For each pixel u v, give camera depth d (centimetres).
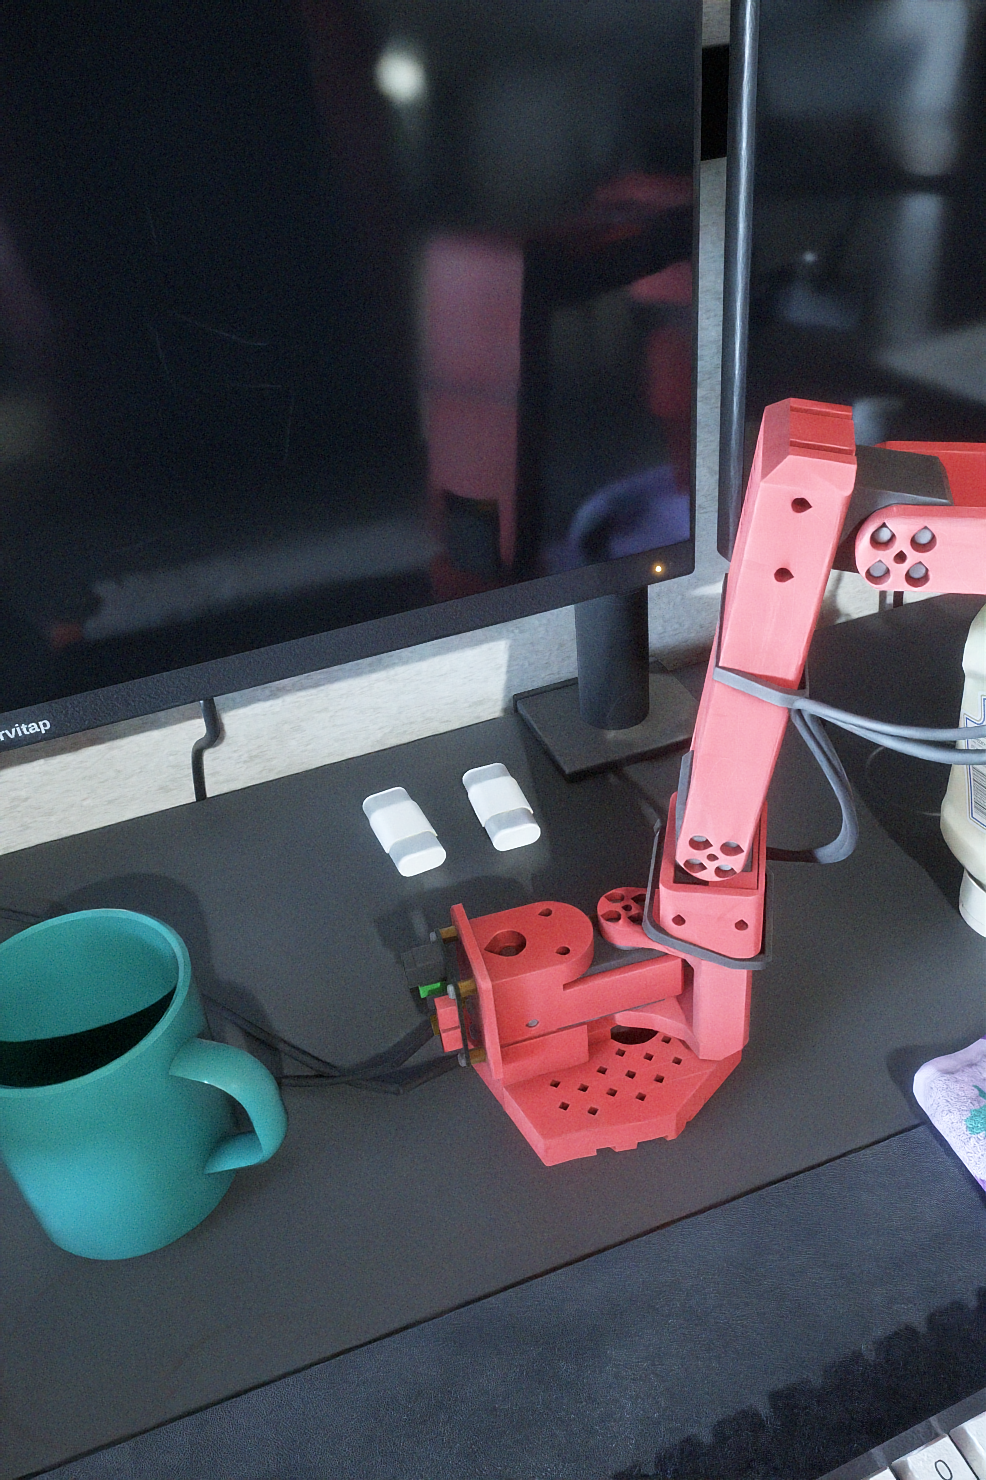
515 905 55.3
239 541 41.7
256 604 43.2
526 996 42.4
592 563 47.2
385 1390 37.7
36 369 36.5
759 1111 45.2
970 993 48.9
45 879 59.5
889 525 30.5
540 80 37.0
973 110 42.5
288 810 62.4
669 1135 44.3
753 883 39.2
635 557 47.8
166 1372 39.1
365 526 43.0
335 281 38.1
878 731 31.8
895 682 67.1
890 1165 42.6
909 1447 33.0
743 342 44.4
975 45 41.2
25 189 33.9
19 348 36.0
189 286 36.7
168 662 43.2
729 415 46.3
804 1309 38.7
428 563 44.7
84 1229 40.9
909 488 31.4
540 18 36.1
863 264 44.3
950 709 64.7
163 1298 41.1
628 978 43.3
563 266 40.4
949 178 43.6
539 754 64.5
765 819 41.7
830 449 31.2
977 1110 42.1
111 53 32.9
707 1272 39.9
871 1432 35.5
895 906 53.2
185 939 55.3
